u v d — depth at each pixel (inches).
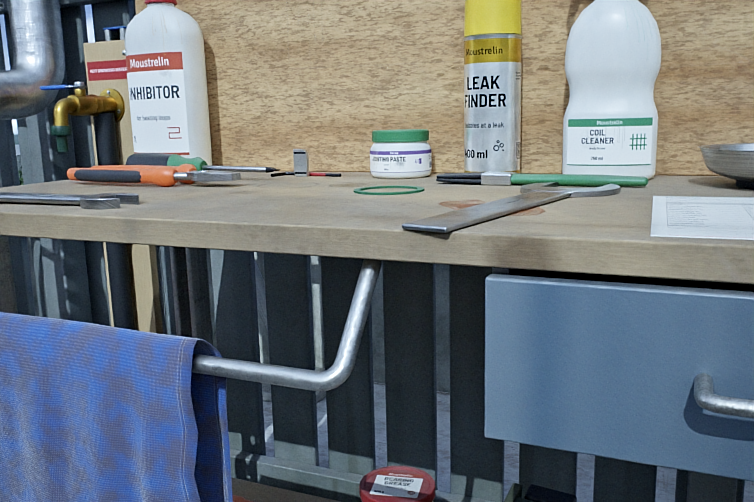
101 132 44.66
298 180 33.82
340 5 36.37
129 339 21.17
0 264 48.34
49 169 54.37
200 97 38.48
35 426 22.73
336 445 52.58
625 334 16.83
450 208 22.65
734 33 29.50
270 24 38.20
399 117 36.18
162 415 20.82
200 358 20.45
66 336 22.20
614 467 44.30
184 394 20.32
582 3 31.67
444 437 77.67
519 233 17.74
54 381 22.29
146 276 47.16
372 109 36.70
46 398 22.47
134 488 21.88
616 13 28.54
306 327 51.74
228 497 22.52
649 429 17.01
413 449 49.96
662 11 30.43
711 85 30.19
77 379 21.87
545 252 17.33
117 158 45.55
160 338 20.78
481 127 31.48
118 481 21.88
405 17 35.09
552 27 32.37
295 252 20.25
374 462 51.94
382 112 36.51
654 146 29.45
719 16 29.60
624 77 28.83
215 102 40.55
